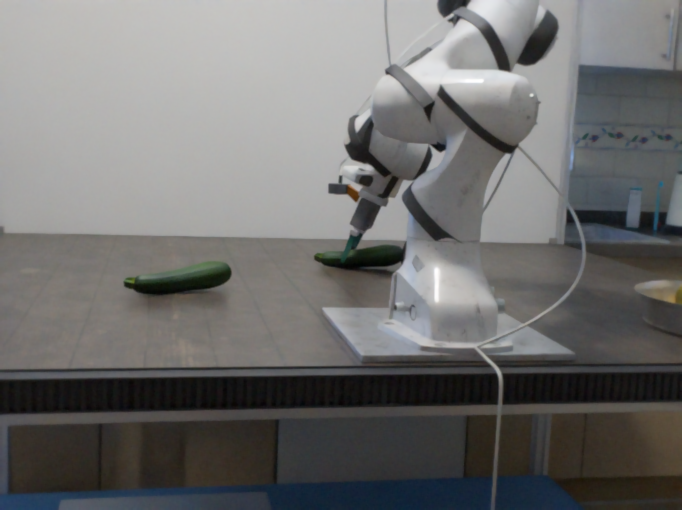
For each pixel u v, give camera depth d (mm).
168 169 2374
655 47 3043
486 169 1293
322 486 2503
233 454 2711
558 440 2913
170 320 1401
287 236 2463
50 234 2326
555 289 1842
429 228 1304
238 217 2429
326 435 2746
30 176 2309
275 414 1184
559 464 2927
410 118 1308
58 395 1087
